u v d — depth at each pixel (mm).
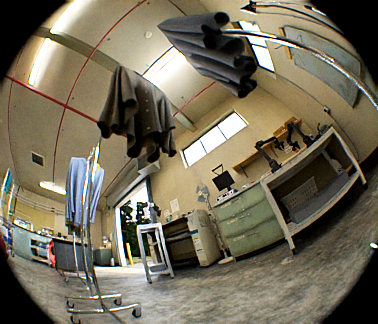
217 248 1913
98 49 1239
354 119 408
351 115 436
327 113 861
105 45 1241
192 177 2923
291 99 1600
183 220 2168
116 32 1111
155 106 441
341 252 171
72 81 1462
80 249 1397
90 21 622
